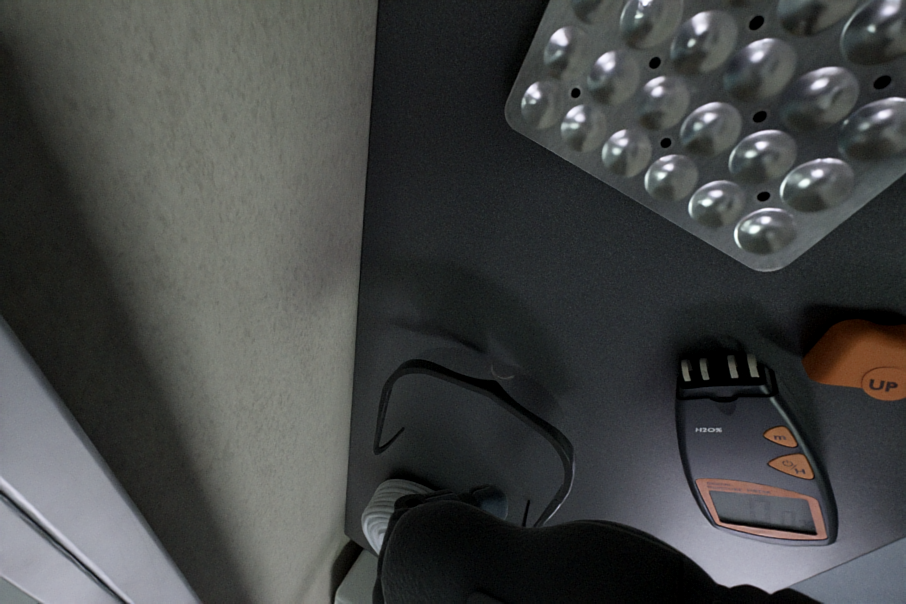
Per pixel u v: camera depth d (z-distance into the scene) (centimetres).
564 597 9.1
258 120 19.9
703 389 23.4
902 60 15.0
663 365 26.4
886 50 15.2
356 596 72.2
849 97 16.1
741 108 17.7
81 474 10.0
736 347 23.6
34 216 13.9
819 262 19.7
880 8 14.8
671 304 24.2
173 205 18.0
